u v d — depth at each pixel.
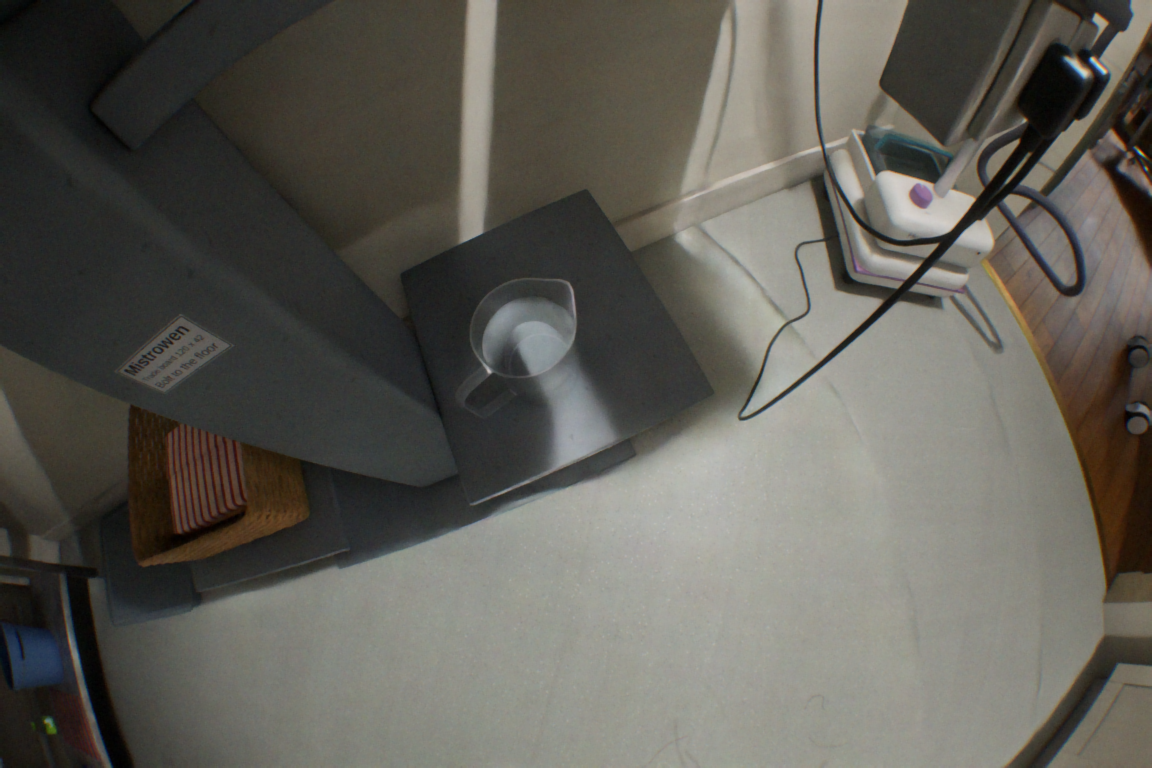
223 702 0.651
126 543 0.846
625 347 0.486
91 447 0.665
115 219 0.128
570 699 0.584
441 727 0.593
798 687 0.498
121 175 0.122
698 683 0.551
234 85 0.318
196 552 0.412
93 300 0.151
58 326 0.145
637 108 0.566
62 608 0.623
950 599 0.460
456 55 0.407
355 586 0.733
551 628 0.644
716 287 0.822
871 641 0.490
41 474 0.621
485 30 0.390
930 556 0.512
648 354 0.477
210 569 0.478
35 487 0.643
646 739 0.524
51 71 0.070
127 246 0.143
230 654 0.704
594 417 0.462
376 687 0.642
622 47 0.462
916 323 0.687
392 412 0.429
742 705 0.512
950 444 0.577
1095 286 0.508
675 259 0.865
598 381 0.477
